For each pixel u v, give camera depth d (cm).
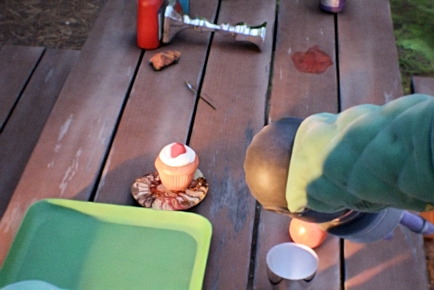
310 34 200.5
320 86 181.5
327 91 179.9
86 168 155.5
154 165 156.9
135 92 177.0
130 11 207.2
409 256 139.0
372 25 205.7
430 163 46.4
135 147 161.3
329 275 134.9
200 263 135.1
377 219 74.9
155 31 189.1
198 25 191.4
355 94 179.4
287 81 182.6
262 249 139.5
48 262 134.7
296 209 66.0
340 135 56.4
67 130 165.1
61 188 150.5
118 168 155.8
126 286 131.1
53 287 50.1
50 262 134.7
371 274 135.3
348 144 54.7
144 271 134.0
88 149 160.3
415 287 133.0
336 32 206.6
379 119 52.6
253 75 184.2
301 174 60.3
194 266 135.3
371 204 55.6
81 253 136.8
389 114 51.9
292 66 187.9
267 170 65.8
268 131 67.3
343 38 199.5
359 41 198.7
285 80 182.9
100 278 132.3
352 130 54.3
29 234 139.5
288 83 182.0
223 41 196.1
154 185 149.2
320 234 136.7
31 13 366.8
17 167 207.1
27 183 151.3
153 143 162.5
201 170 156.2
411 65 340.0
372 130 52.5
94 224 142.7
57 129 165.3
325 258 138.1
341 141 55.8
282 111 173.0
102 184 151.8
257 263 136.7
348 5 214.2
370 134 52.6
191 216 142.5
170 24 189.4
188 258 136.8
